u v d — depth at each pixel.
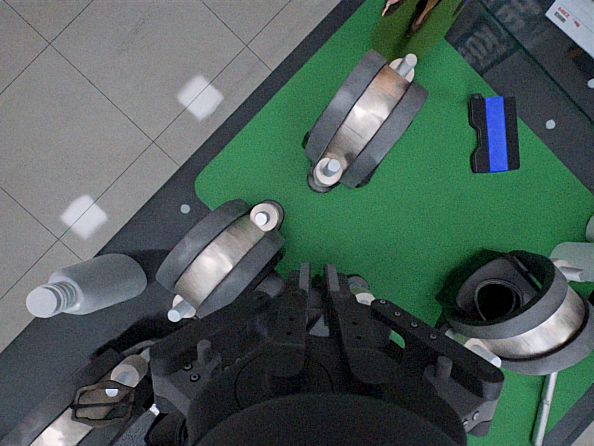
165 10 1.341
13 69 1.312
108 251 0.365
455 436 0.084
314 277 0.331
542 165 0.379
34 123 1.322
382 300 0.146
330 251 0.367
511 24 0.386
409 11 0.275
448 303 0.322
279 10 1.369
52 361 0.365
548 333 0.252
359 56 0.363
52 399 0.242
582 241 0.385
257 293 0.147
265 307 0.143
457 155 0.373
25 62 1.314
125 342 0.369
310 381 0.100
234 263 0.238
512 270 0.316
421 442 0.056
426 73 0.368
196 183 0.356
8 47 1.308
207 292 0.238
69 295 0.236
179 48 1.348
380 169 0.368
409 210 0.371
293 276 0.181
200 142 1.365
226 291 0.233
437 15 0.265
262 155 0.359
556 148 0.394
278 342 0.108
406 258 0.372
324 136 0.258
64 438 0.239
